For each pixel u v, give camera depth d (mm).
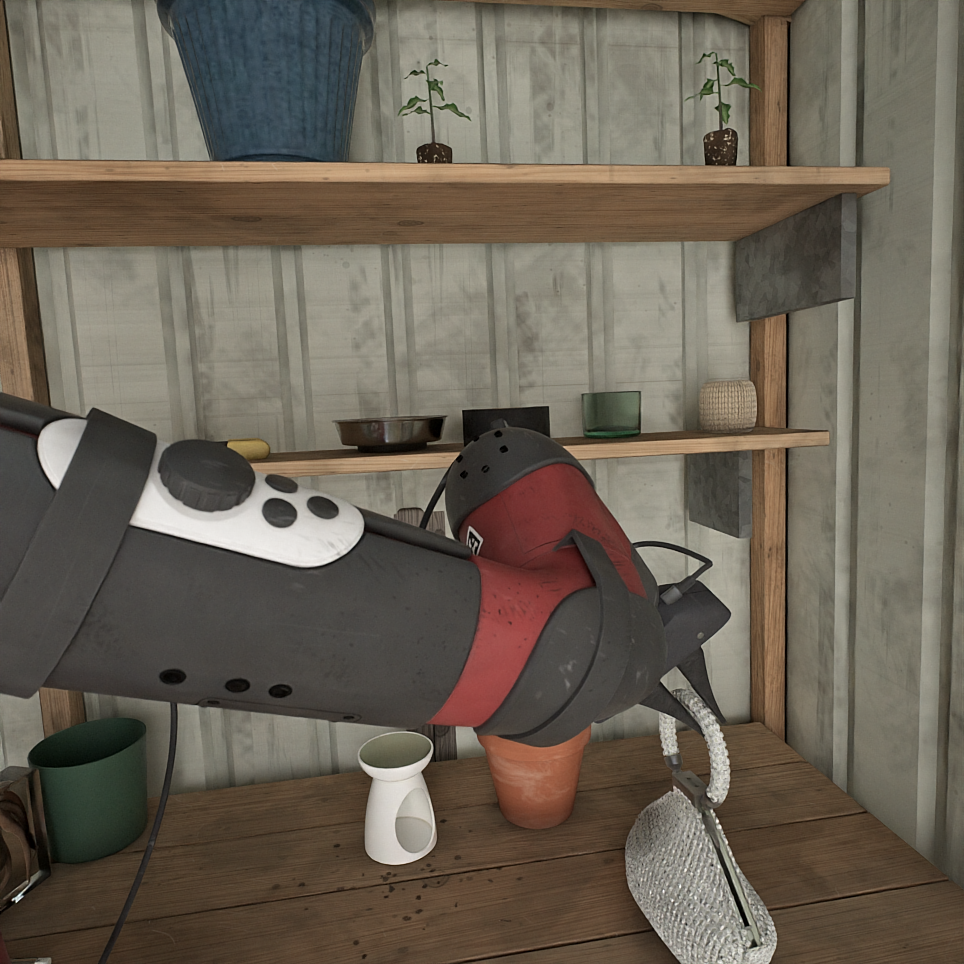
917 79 793
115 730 939
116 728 939
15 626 198
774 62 1017
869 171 767
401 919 723
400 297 1027
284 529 239
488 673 274
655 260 1068
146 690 230
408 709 267
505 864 804
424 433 848
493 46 1011
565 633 287
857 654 955
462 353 1036
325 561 242
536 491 386
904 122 815
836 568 990
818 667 1045
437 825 881
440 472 1049
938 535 816
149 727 1019
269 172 668
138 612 213
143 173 651
